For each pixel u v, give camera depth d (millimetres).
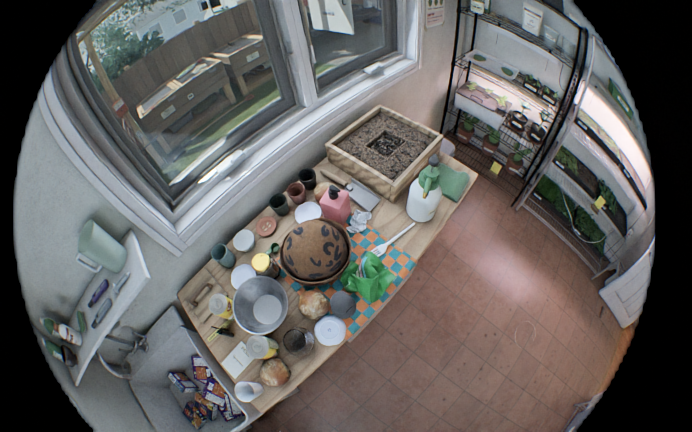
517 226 1770
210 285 859
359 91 1081
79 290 484
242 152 850
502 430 949
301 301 783
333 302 704
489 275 1616
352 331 758
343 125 1155
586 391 735
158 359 814
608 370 652
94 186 430
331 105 1042
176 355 903
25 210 196
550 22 734
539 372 1116
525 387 1093
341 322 767
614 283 986
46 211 299
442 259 1743
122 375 497
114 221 547
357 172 1015
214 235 942
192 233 831
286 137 963
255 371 712
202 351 822
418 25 1024
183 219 823
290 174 1090
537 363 1164
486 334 1401
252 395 648
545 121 1316
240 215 999
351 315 760
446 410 1175
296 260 769
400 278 828
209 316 819
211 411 838
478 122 1871
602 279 1280
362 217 956
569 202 1558
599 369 783
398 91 1317
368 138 1076
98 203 473
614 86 448
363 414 1257
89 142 375
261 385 685
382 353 1469
